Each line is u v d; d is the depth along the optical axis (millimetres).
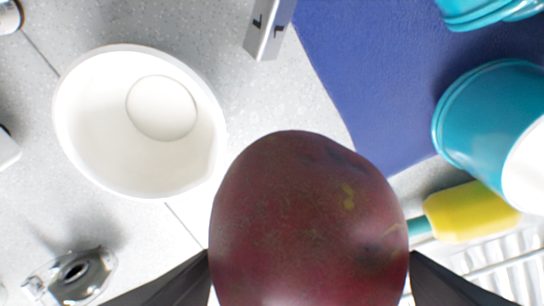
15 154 292
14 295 413
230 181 94
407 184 346
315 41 274
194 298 95
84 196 345
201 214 359
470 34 275
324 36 273
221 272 89
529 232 386
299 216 80
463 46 279
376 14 266
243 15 265
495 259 406
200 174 260
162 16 264
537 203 222
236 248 84
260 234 81
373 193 91
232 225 86
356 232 82
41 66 281
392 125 313
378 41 276
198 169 266
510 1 182
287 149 94
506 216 294
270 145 97
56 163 326
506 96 221
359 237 83
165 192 262
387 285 88
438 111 275
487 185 237
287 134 102
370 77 290
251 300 82
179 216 360
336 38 274
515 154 203
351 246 81
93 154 258
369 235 85
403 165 333
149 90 277
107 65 235
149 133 296
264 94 297
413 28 272
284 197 83
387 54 281
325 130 315
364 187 90
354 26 270
